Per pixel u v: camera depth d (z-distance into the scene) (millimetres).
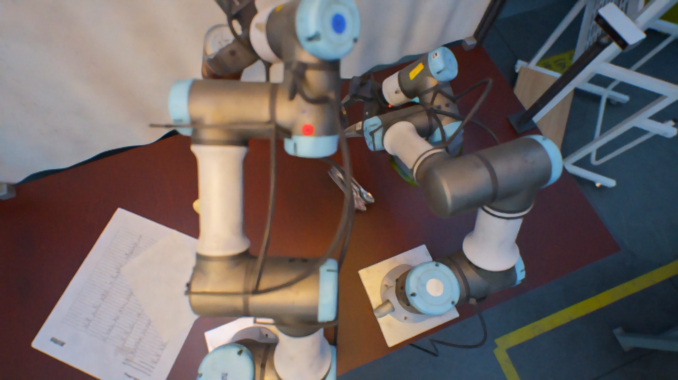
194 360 708
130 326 730
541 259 787
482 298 602
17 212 816
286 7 330
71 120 743
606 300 1472
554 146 428
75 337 721
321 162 869
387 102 696
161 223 810
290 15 318
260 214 820
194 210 822
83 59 615
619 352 1402
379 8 776
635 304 1468
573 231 811
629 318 1448
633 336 1351
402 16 821
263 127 340
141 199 830
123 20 575
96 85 667
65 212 817
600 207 1620
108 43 614
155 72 696
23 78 612
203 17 626
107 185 842
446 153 470
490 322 1438
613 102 1815
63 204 824
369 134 583
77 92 668
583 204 835
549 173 427
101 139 829
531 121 902
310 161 870
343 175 411
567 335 1423
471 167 417
